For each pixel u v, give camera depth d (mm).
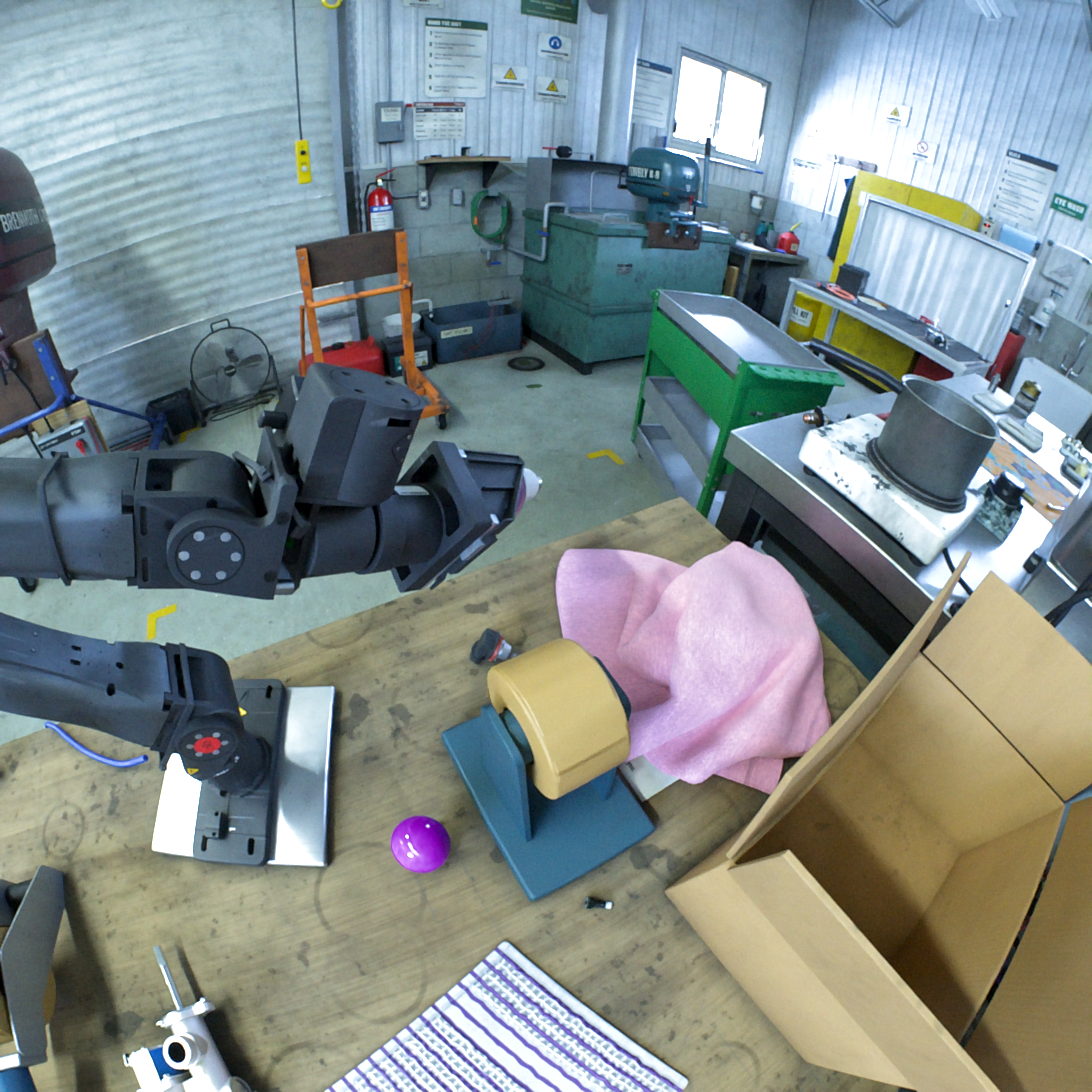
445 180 2396
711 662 436
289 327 2477
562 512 1905
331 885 324
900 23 1746
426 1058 231
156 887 287
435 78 1903
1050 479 722
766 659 451
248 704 413
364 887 327
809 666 445
